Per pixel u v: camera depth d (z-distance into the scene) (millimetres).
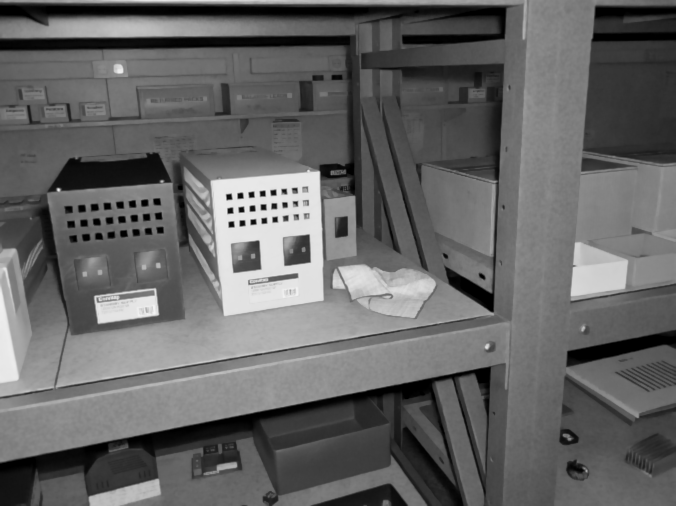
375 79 1269
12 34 1032
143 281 815
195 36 1126
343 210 1090
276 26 1166
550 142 761
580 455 1275
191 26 1118
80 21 1060
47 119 2696
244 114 2890
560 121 758
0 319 667
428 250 1167
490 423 899
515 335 821
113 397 669
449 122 3549
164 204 801
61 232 770
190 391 696
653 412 1372
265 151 1088
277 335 792
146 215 1138
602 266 896
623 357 1595
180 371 707
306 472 1184
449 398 1069
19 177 2905
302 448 1167
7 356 679
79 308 800
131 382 685
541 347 840
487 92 3419
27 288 925
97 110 2750
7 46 2755
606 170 1138
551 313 831
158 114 2780
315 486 1203
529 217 779
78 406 659
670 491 1161
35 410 646
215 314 867
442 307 869
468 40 3458
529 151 755
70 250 779
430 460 3005
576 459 1227
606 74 3809
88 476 1129
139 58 2940
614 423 1385
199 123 3105
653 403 1376
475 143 3638
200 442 1362
